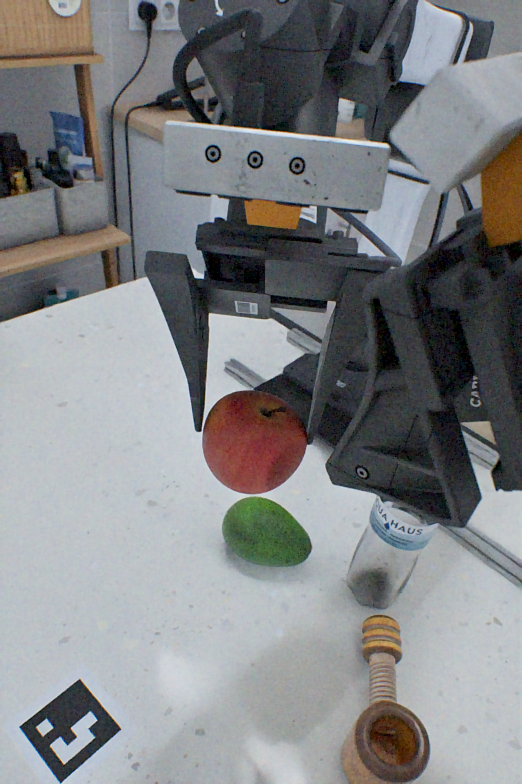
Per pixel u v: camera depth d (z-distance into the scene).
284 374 0.831
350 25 0.303
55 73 1.227
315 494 0.701
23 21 0.936
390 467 0.247
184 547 0.620
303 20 0.242
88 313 0.942
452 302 0.182
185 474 0.700
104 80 1.316
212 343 0.923
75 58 1.014
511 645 0.579
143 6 1.254
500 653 0.571
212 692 0.509
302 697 0.515
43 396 0.776
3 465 0.676
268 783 0.459
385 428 0.237
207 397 0.817
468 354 0.213
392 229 0.600
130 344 0.892
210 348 0.912
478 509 0.717
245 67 0.218
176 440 0.743
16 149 1.118
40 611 0.546
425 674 0.546
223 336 0.942
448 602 0.609
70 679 0.502
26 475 0.669
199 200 1.263
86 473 0.682
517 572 0.627
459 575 0.638
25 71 1.180
